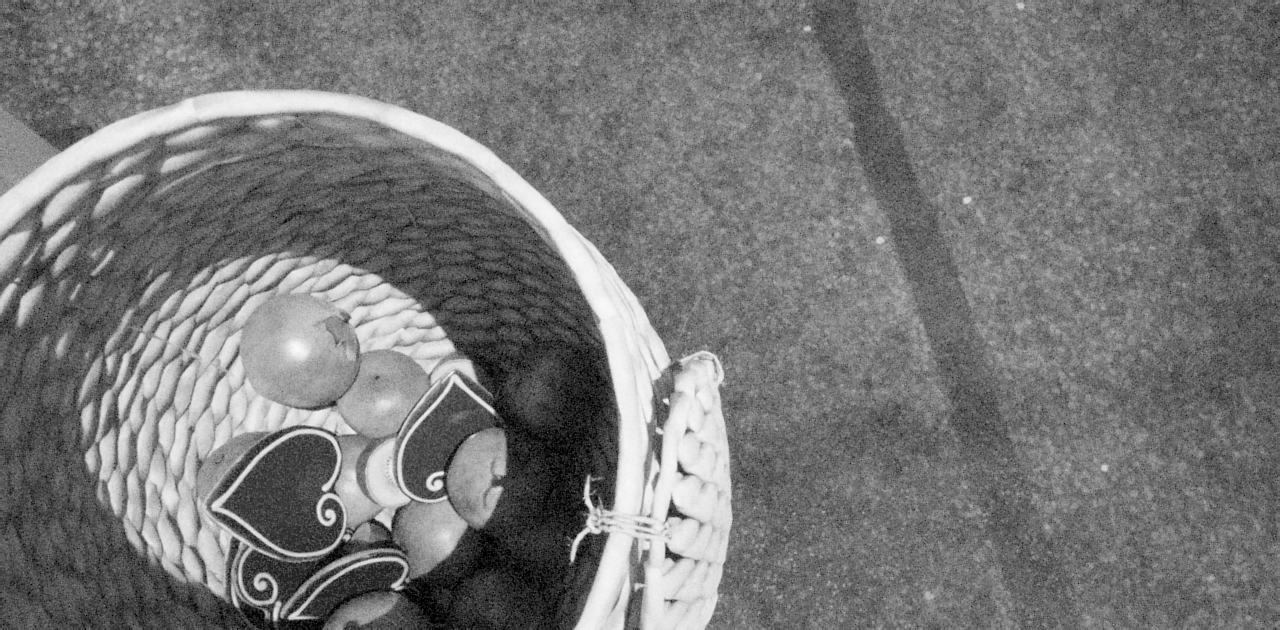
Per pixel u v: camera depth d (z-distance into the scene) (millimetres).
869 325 635
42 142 624
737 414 619
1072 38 690
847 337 633
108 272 359
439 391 498
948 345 632
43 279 309
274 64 680
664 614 268
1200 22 694
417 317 584
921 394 623
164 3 692
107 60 680
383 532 542
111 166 283
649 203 656
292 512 494
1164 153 668
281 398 491
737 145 667
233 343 521
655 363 328
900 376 626
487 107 673
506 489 456
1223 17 695
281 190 401
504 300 562
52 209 281
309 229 474
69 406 389
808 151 666
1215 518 605
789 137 669
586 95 676
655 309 637
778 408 620
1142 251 649
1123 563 597
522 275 532
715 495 310
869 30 691
